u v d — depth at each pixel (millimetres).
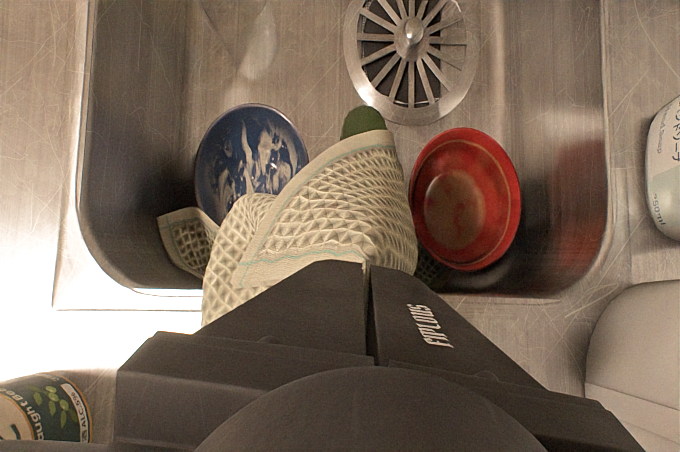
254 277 186
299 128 532
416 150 536
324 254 163
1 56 342
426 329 106
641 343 281
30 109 339
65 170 334
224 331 91
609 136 357
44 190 333
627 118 359
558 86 431
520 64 516
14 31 345
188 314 327
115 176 375
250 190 508
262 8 547
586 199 381
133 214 403
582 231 381
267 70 538
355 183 226
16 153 335
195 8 533
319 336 95
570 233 399
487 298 338
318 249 168
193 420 61
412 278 140
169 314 326
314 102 537
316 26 548
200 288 333
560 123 426
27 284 325
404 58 544
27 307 323
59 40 346
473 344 104
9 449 65
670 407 251
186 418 61
